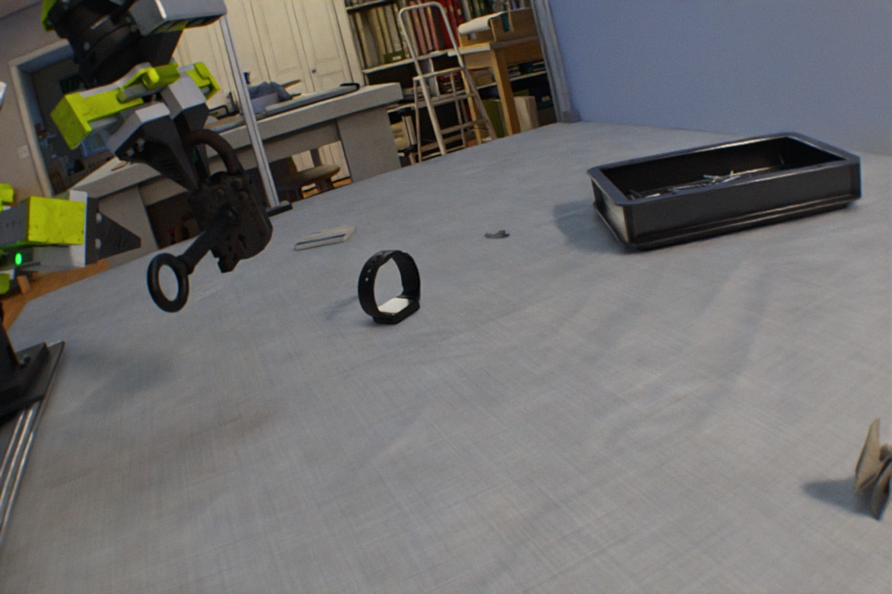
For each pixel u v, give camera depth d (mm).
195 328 802
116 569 384
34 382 679
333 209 1246
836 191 664
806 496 313
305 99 1810
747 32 987
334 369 606
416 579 338
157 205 2804
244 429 535
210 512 432
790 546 286
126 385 681
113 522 438
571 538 340
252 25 5424
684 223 684
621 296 607
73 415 635
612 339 536
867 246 569
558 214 888
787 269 571
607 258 702
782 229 661
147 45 458
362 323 693
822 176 659
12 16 5097
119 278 1180
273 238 1147
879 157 817
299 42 5613
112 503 463
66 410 652
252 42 5470
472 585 325
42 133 8514
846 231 614
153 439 550
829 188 664
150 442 546
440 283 748
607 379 482
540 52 4692
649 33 1216
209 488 461
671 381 457
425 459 443
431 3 4672
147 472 498
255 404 574
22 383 651
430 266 810
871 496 294
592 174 810
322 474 452
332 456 471
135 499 463
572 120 1549
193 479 477
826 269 549
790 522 301
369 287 651
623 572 307
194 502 447
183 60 5285
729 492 337
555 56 1531
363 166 1806
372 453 464
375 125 1789
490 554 344
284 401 568
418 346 611
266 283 906
